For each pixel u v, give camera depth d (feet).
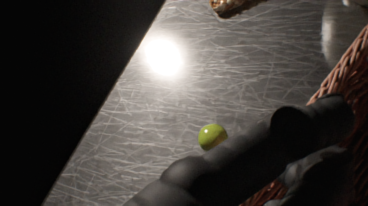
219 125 1.385
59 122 6.141
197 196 0.396
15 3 7.975
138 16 6.472
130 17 6.533
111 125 1.642
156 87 1.638
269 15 1.577
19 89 6.820
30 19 7.553
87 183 1.565
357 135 1.217
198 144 1.454
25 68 6.996
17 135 6.368
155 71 1.676
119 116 1.647
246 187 0.424
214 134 1.351
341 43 1.408
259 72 1.485
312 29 1.477
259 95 1.444
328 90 1.146
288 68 1.446
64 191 1.591
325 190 0.456
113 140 1.606
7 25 7.757
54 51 6.893
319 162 0.504
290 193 0.460
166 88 1.616
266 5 1.603
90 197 1.532
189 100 1.550
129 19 6.522
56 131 6.085
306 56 1.439
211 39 1.635
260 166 0.431
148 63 1.709
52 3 7.503
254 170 0.427
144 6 6.519
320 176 0.476
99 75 6.242
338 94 0.506
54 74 6.645
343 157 0.510
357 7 1.444
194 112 1.518
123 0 6.776
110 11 6.782
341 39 1.415
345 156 0.511
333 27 1.447
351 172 0.503
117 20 6.621
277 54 1.488
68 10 7.228
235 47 1.573
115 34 6.497
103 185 1.533
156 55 1.711
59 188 1.606
